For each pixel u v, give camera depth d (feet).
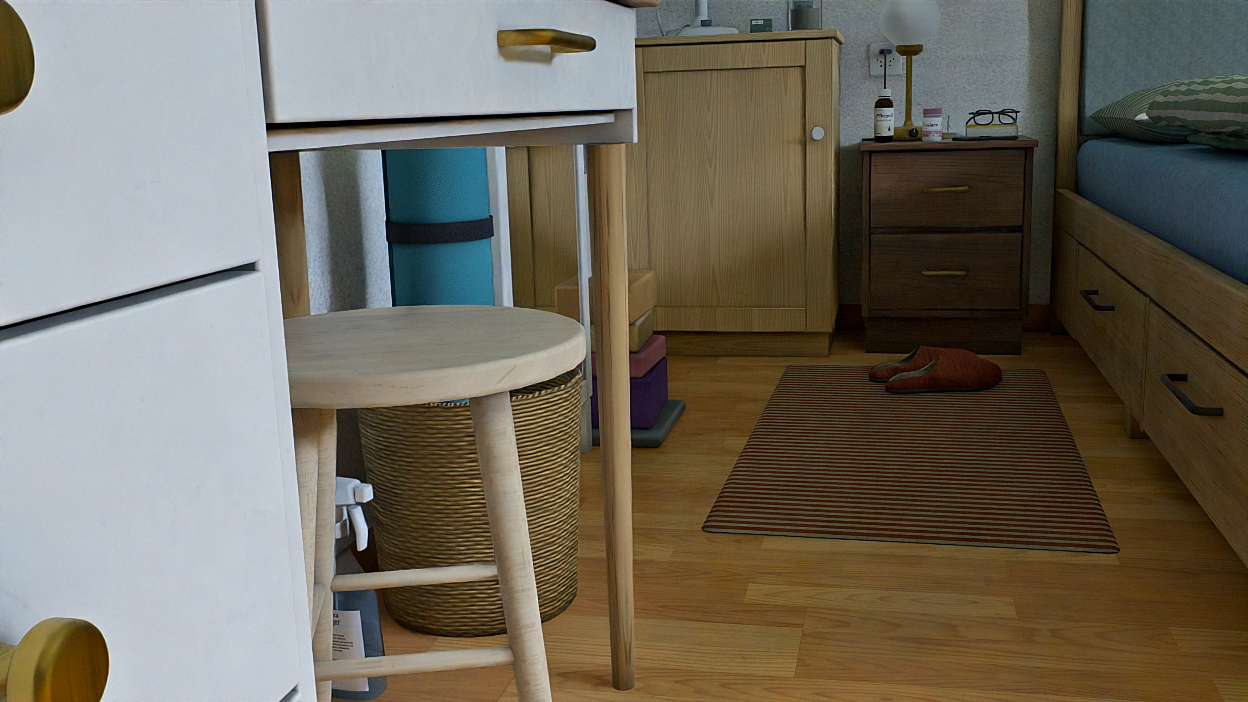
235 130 1.587
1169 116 7.422
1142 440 7.392
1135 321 6.941
